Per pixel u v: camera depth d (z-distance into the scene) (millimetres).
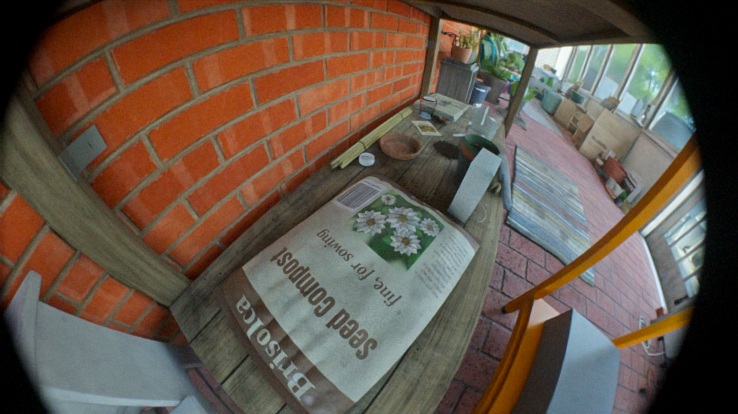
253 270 305
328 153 619
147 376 147
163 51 142
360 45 460
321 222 355
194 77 208
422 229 329
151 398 119
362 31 431
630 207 741
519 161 1010
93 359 77
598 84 1299
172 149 237
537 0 115
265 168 443
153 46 126
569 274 259
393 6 446
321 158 602
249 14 205
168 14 111
